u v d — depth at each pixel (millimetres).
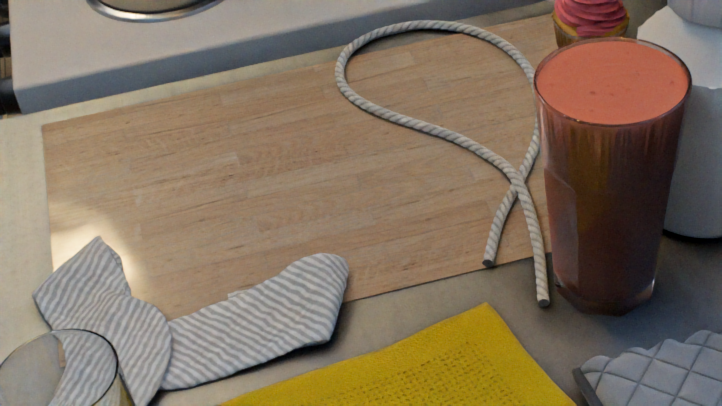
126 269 923
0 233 970
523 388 798
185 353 847
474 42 1106
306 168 993
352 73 1088
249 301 873
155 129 1053
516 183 932
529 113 1020
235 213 960
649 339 824
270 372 833
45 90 1109
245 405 809
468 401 795
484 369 813
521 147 988
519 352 820
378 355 831
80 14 1185
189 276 911
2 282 926
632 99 740
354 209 950
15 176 1023
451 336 837
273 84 1086
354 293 881
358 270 899
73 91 1117
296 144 1018
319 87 1076
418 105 1043
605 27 1044
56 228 966
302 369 833
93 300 892
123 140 1045
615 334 830
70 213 979
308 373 825
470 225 924
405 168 982
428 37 1121
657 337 824
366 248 916
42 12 1195
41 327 886
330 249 919
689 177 850
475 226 923
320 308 852
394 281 887
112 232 957
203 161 1013
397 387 810
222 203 970
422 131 1016
